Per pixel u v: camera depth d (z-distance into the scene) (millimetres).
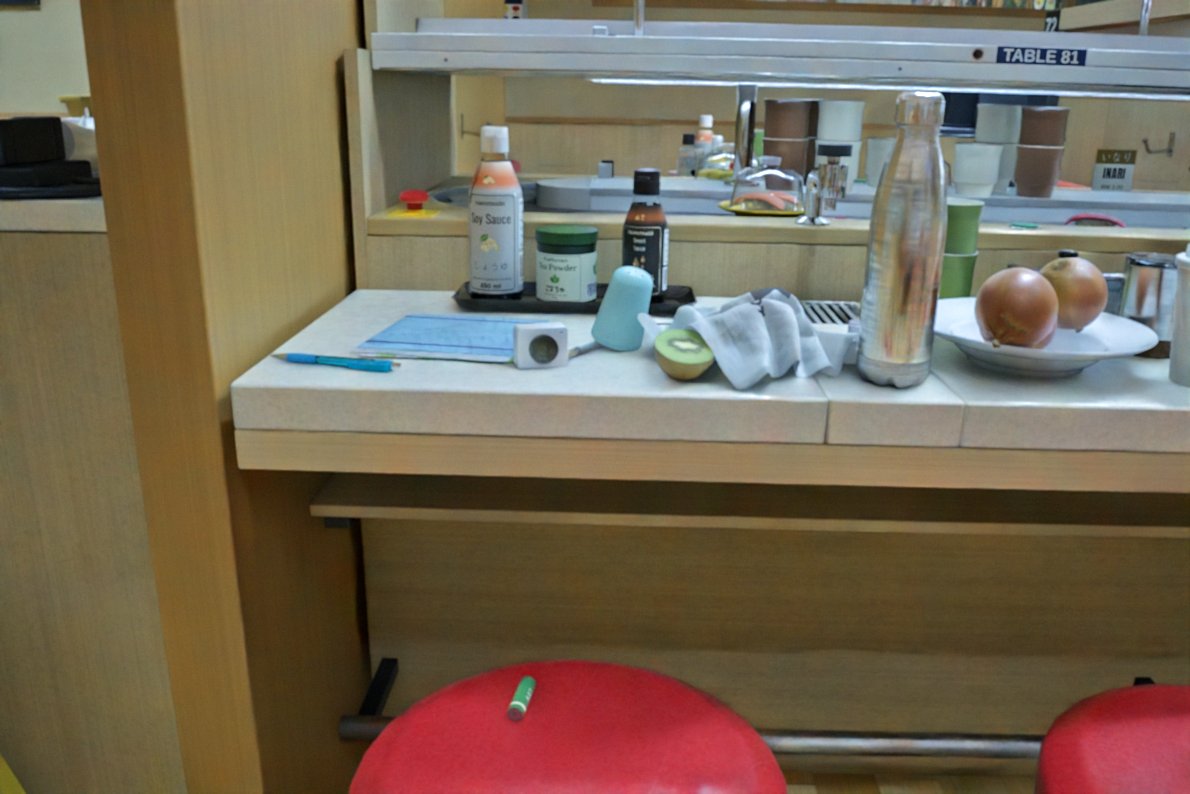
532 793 747
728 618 1378
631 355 997
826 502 1155
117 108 808
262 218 992
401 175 1476
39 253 889
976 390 901
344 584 1328
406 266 1298
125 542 978
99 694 1036
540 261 1182
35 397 933
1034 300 872
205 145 851
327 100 1196
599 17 3843
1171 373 942
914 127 838
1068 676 1393
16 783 964
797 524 1112
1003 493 1189
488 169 1150
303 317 1130
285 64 1044
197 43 827
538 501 1144
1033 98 1955
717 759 789
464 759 783
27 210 877
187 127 812
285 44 1042
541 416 882
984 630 1373
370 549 1360
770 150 1520
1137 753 799
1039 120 1488
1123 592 1349
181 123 810
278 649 1070
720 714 847
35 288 899
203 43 839
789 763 1451
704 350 903
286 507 1088
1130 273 1021
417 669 1418
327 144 1202
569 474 898
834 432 879
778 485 1203
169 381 881
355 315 1149
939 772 1450
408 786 751
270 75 1001
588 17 3844
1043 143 1494
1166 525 1105
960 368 973
